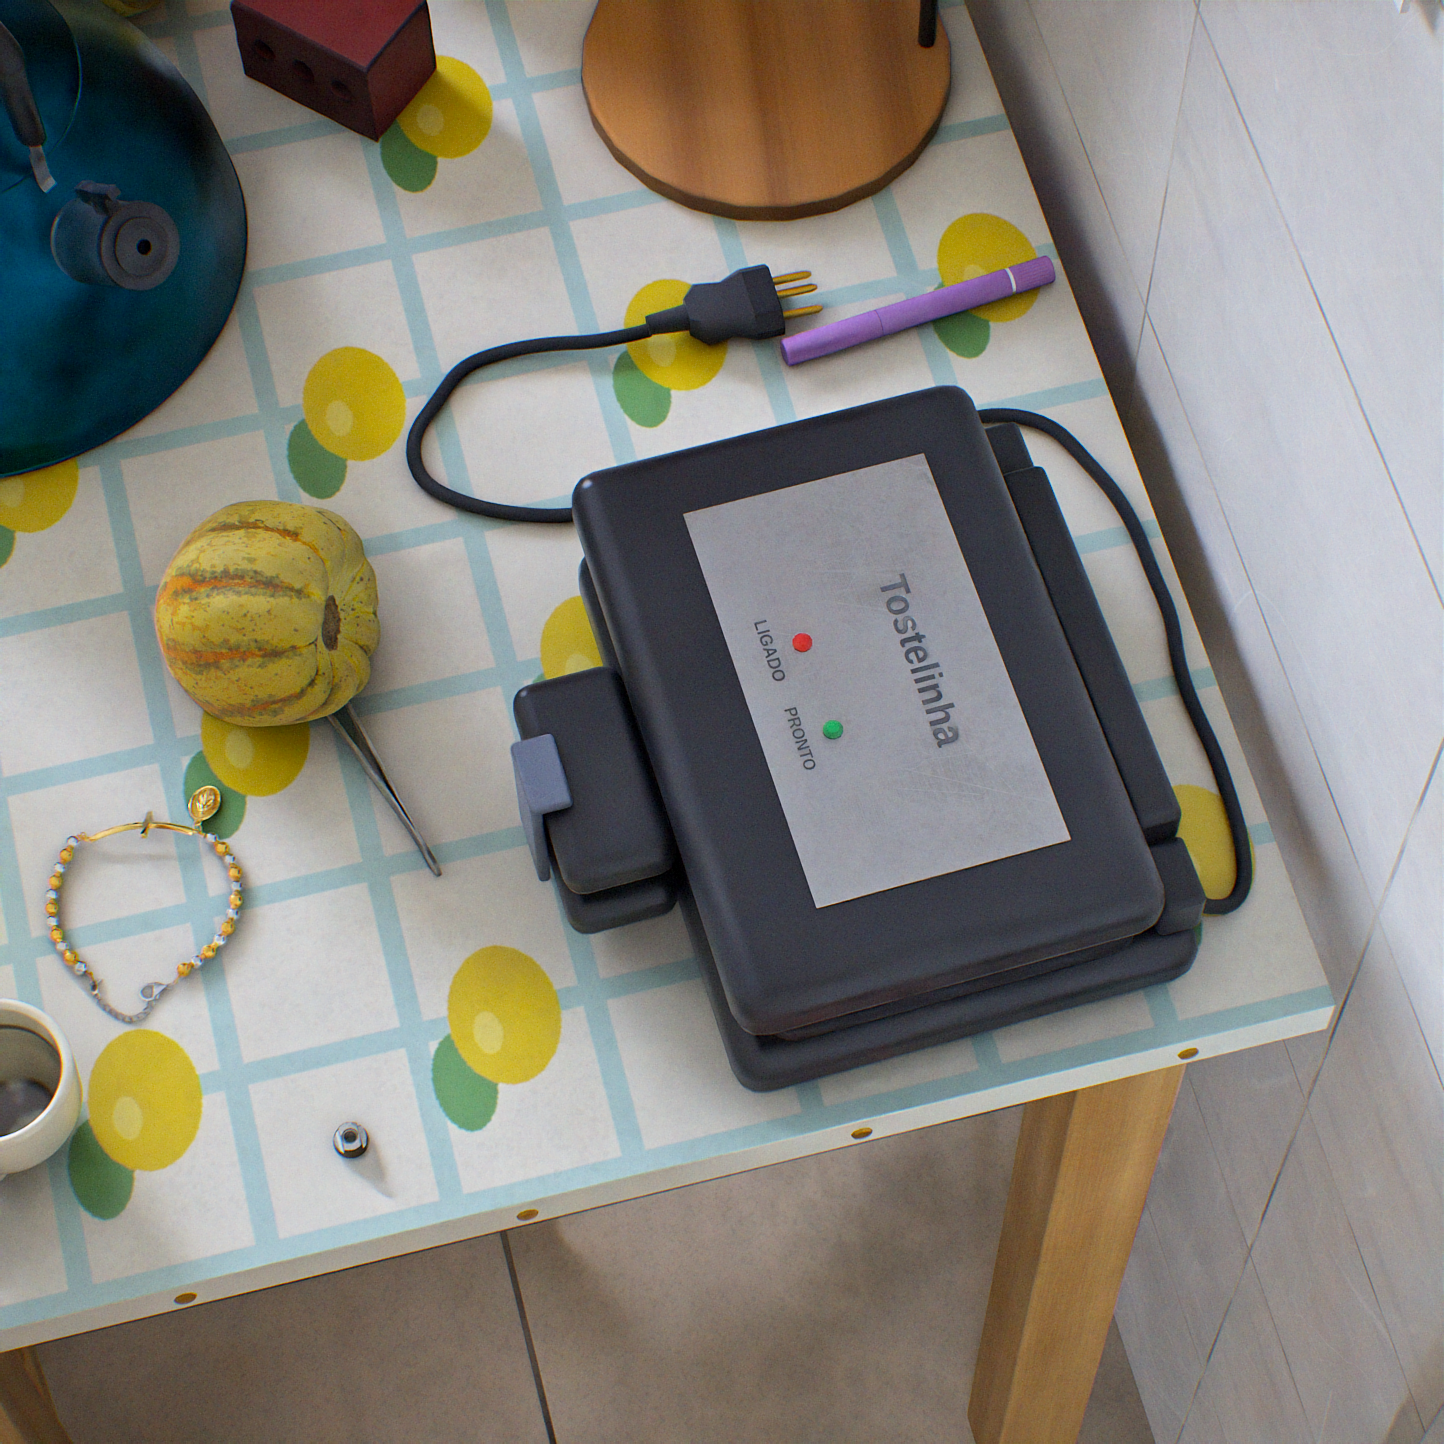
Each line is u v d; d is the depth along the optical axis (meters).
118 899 1.390
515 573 1.462
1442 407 1.143
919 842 1.292
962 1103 1.356
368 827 1.405
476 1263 2.120
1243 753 1.498
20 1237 1.322
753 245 1.543
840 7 1.592
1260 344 1.333
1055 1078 1.358
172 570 1.379
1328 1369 1.600
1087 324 1.599
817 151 1.553
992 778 1.304
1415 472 1.185
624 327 1.522
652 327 1.508
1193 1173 1.791
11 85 1.354
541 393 1.506
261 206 1.554
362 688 1.408
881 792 1.302
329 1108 1.347
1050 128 1.584
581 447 1.492
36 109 1.374
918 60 1.577
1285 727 1.422
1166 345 1.470
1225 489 1.430
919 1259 2.121
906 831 1.294
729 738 1.314
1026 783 1.303
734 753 1.311
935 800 1.300
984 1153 2.154
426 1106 1.347
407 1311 2.106
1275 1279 1.663
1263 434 1.357
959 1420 2.073
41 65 1.430
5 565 1.465
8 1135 1.282
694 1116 1.345
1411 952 1.319
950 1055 1.357
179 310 1.480
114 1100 1.349
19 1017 1.311
